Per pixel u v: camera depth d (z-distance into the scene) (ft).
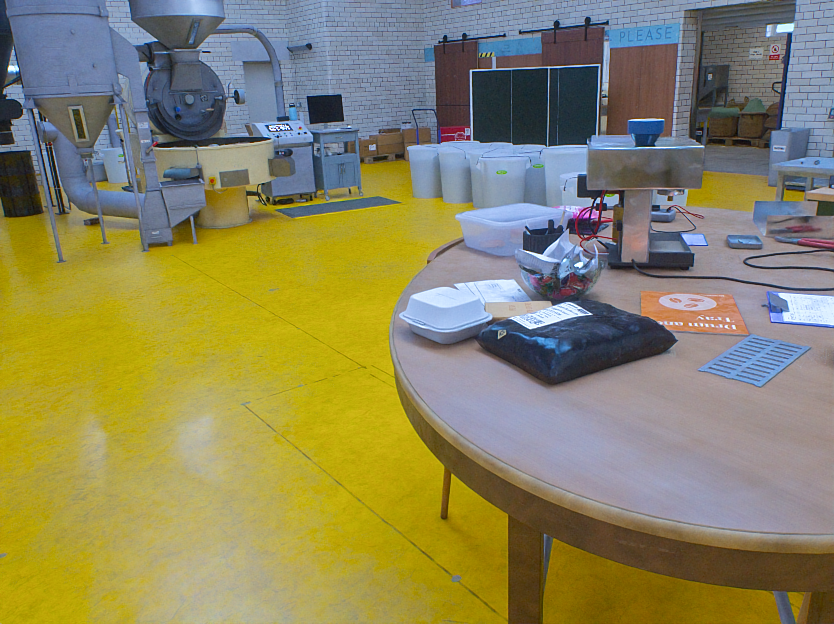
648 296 5.503
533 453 3.337
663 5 33.387
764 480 3.038
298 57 47.242
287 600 7.105
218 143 28.175
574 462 3.245
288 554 7.800
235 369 12.971
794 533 2.691
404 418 10.806
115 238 25.068
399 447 9.961
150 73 26.314
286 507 8.668
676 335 4.723
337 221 26.321
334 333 14.599
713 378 4.049
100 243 24.348
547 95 36.555
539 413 3.727
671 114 34.267
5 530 8.462
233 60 45.897
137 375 12.899
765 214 7.976
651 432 3.481
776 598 5.738
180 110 27.165
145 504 8.865
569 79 36.767
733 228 7.726
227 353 13.767
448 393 4.011
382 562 7.602
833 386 3.883
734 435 3.417
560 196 23.928
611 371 4.205
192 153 24.021
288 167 25.814
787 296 5.368
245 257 21.424
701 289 5.670
